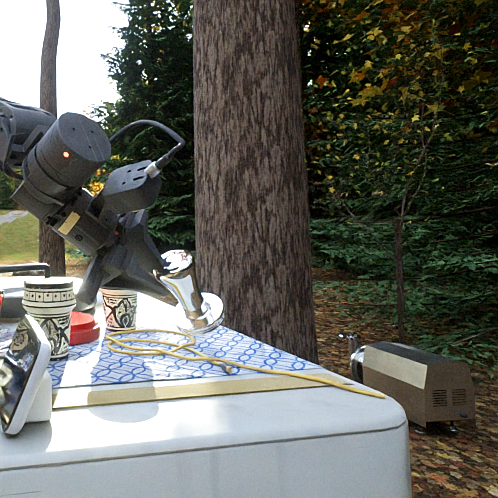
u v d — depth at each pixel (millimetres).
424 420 2418
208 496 406
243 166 2065
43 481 382
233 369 598
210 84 2187
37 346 419
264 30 2079
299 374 557
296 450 423
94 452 393
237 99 2090
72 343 723
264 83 2065
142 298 1187
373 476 436
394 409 467
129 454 397
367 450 436
